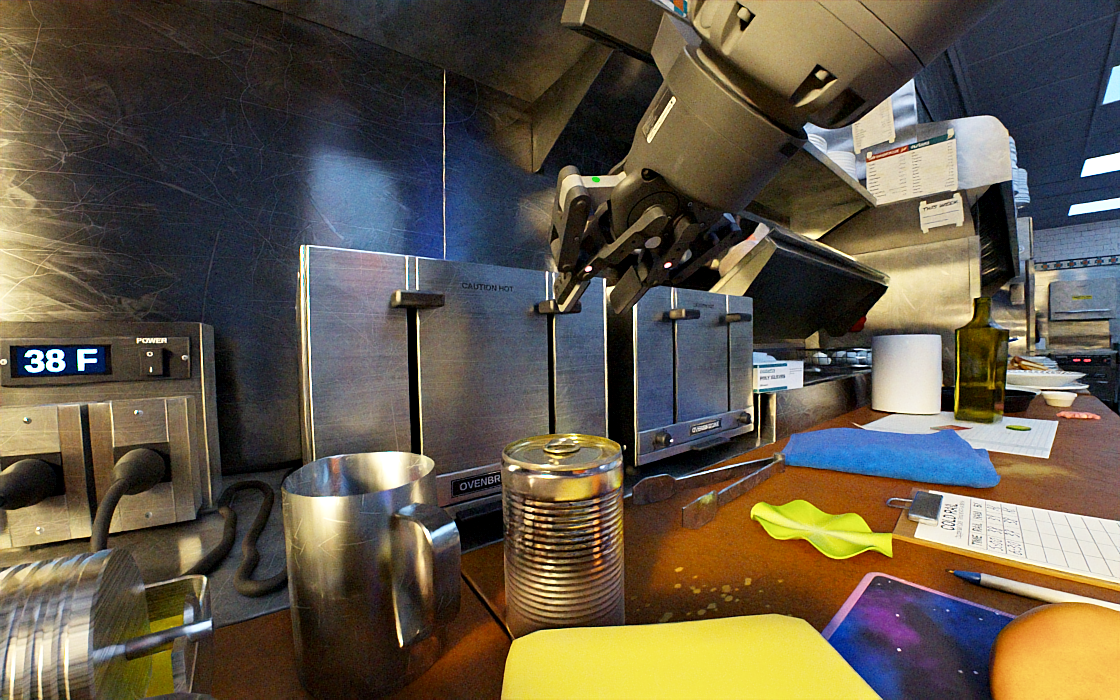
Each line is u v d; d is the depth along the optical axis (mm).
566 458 222
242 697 167
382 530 177
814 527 335
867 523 340
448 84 704
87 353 314
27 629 92
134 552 290
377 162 633
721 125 160
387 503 179
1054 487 380
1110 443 516
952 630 198
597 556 202
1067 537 271
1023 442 560
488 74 717
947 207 1210
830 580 260
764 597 246
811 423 751
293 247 562
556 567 197
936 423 729
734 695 109
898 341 835
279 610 236
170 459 330
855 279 1169
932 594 232
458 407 338
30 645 91
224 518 366
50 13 378
